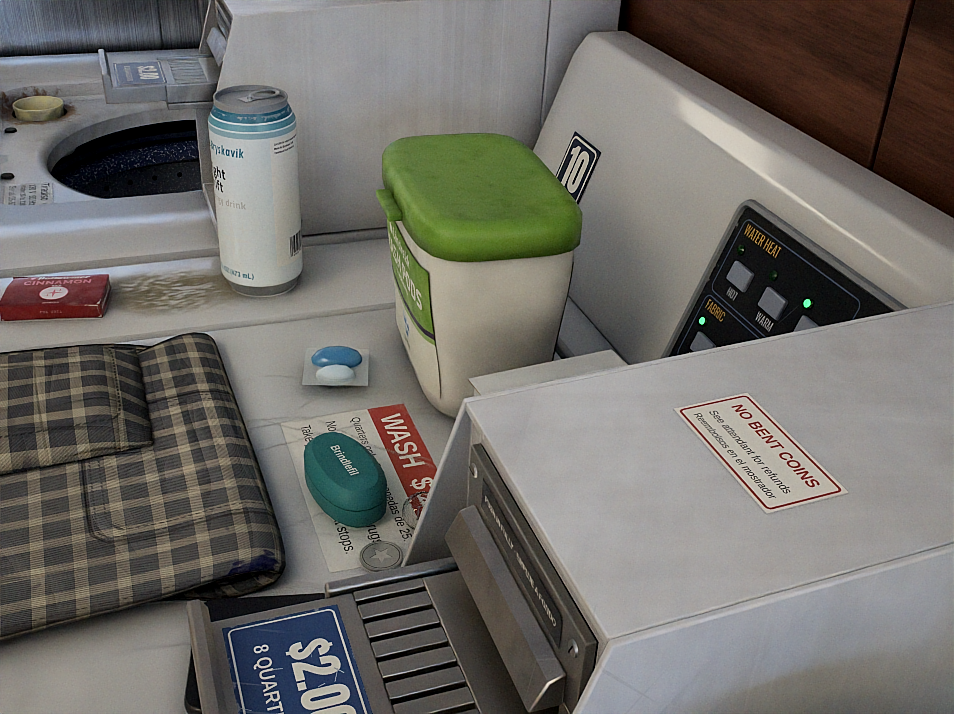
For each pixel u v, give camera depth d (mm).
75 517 585
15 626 517
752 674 309
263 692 336
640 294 781
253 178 789
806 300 626
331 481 604
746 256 683
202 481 615
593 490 335
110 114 1294
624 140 834
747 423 365
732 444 355
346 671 345
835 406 374
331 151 919
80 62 1374
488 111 950
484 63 925
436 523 403
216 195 813
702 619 289
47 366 682
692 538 316
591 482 339
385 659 353
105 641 528
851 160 672
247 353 771
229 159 784
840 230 619
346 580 378
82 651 522
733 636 297
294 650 351
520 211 644
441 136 749
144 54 1419
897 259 580
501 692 340
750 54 792
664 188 777
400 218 667
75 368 681
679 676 298
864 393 381
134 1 1419
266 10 850
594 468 345
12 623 518
